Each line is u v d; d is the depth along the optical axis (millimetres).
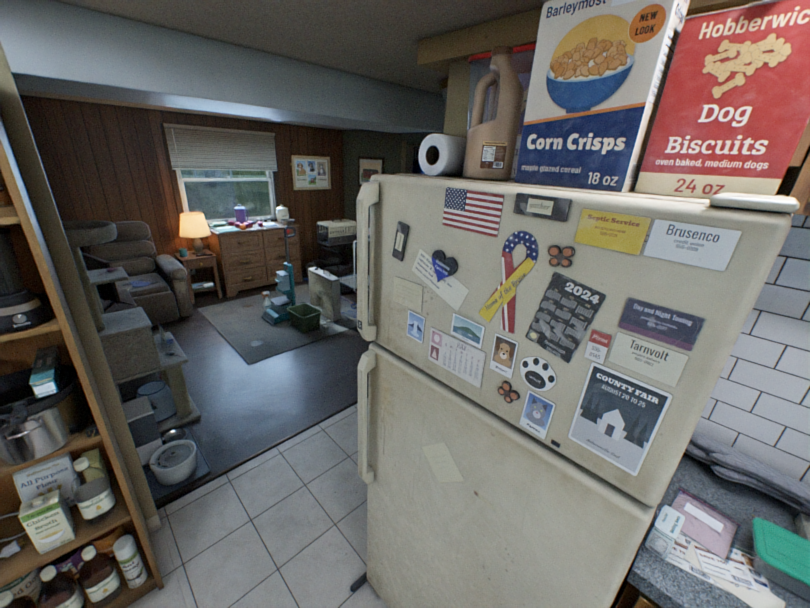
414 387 890
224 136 4188
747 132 461
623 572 593
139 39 1125
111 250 3564
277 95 1465
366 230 819
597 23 529
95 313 1882
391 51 1298
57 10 991
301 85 1520
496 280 636
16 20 947
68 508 1249
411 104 1970
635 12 493
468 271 678
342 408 2561
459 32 1054
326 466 2081
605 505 584
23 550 1156
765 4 425
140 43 1129
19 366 1165
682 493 951
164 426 2280
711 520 861
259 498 1869
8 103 993
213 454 2125
